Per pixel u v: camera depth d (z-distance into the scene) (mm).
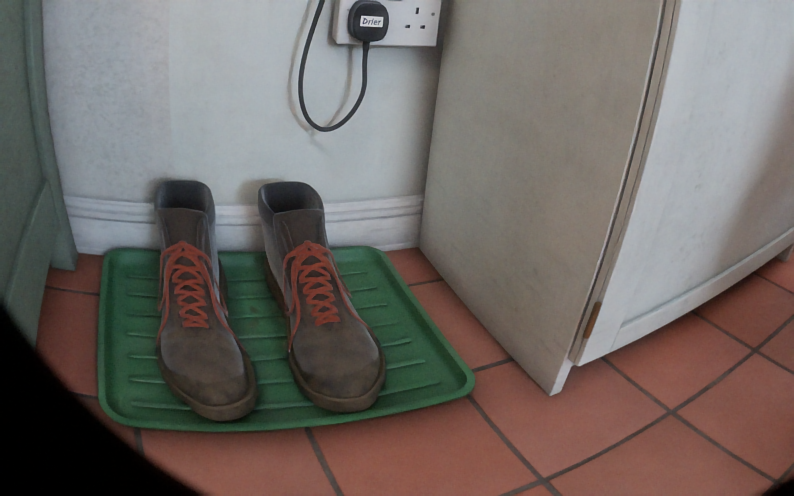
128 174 571
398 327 591
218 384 352
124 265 533
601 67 487
